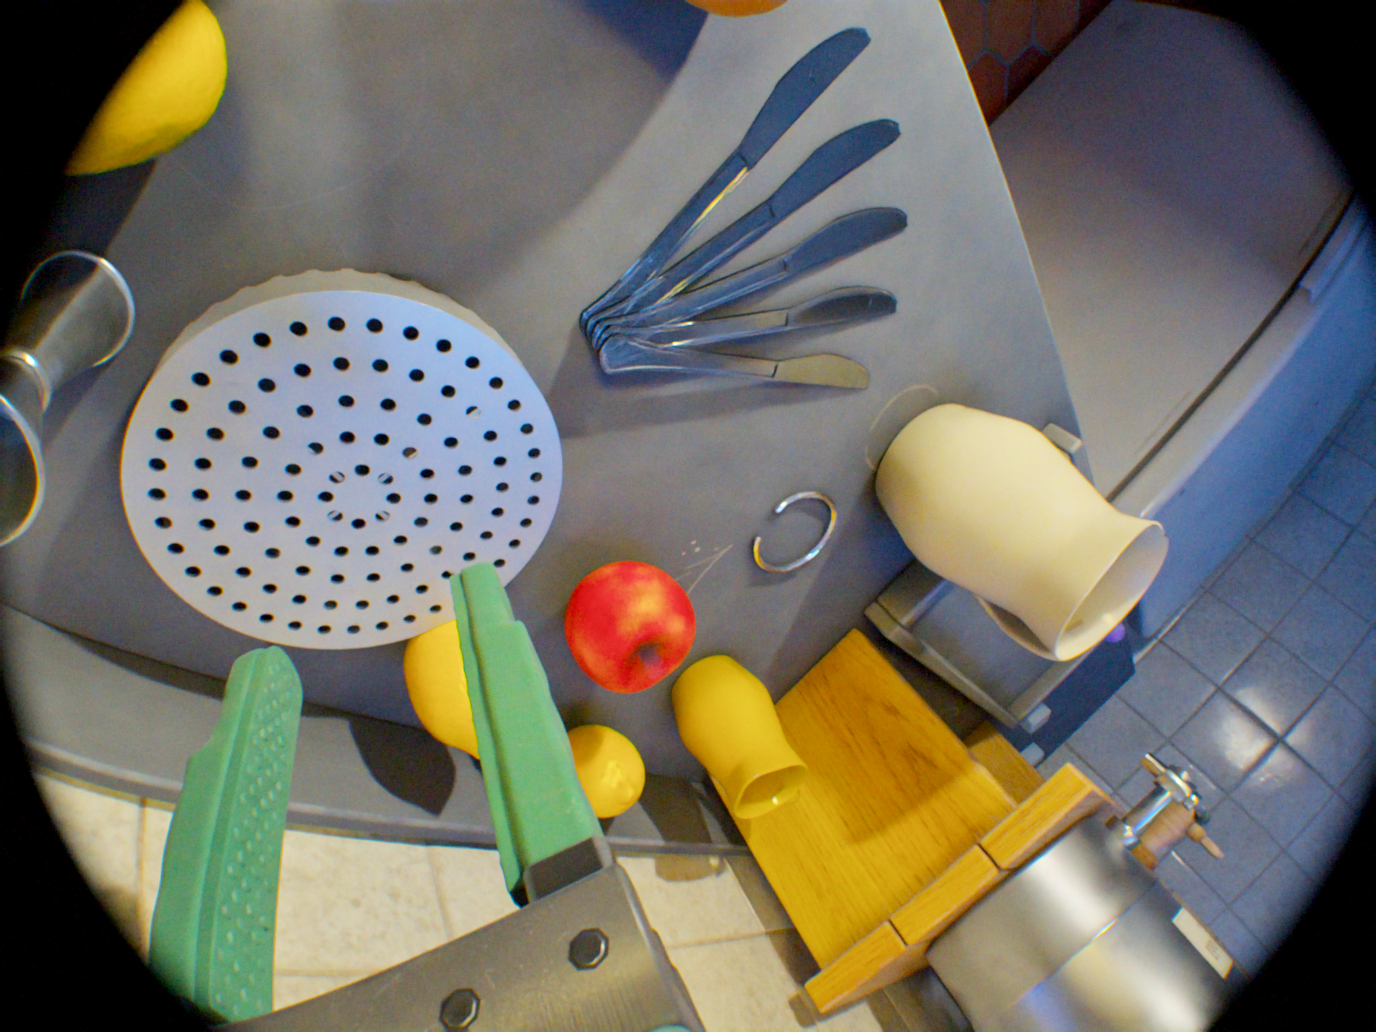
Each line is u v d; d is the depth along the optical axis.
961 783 0.451
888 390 0.406
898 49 0.276
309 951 0.242
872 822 0.476
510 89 0.218
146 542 0.215
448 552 0.284
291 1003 0.216
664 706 0.490
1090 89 1.181
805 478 0.416
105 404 0.207
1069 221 1.084
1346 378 1.011
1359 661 1.031
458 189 0.230
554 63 0.220
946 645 0.651
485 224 0.242
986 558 0.367
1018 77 1.315
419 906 0.303
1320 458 1.220
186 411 0.200
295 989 0.223
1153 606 1.084
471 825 0.347
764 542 0.434
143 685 0.255
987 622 0.670
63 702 0.215
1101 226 1.040
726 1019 0.389
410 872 0.316
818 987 0.424
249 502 0.228
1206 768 1.135
